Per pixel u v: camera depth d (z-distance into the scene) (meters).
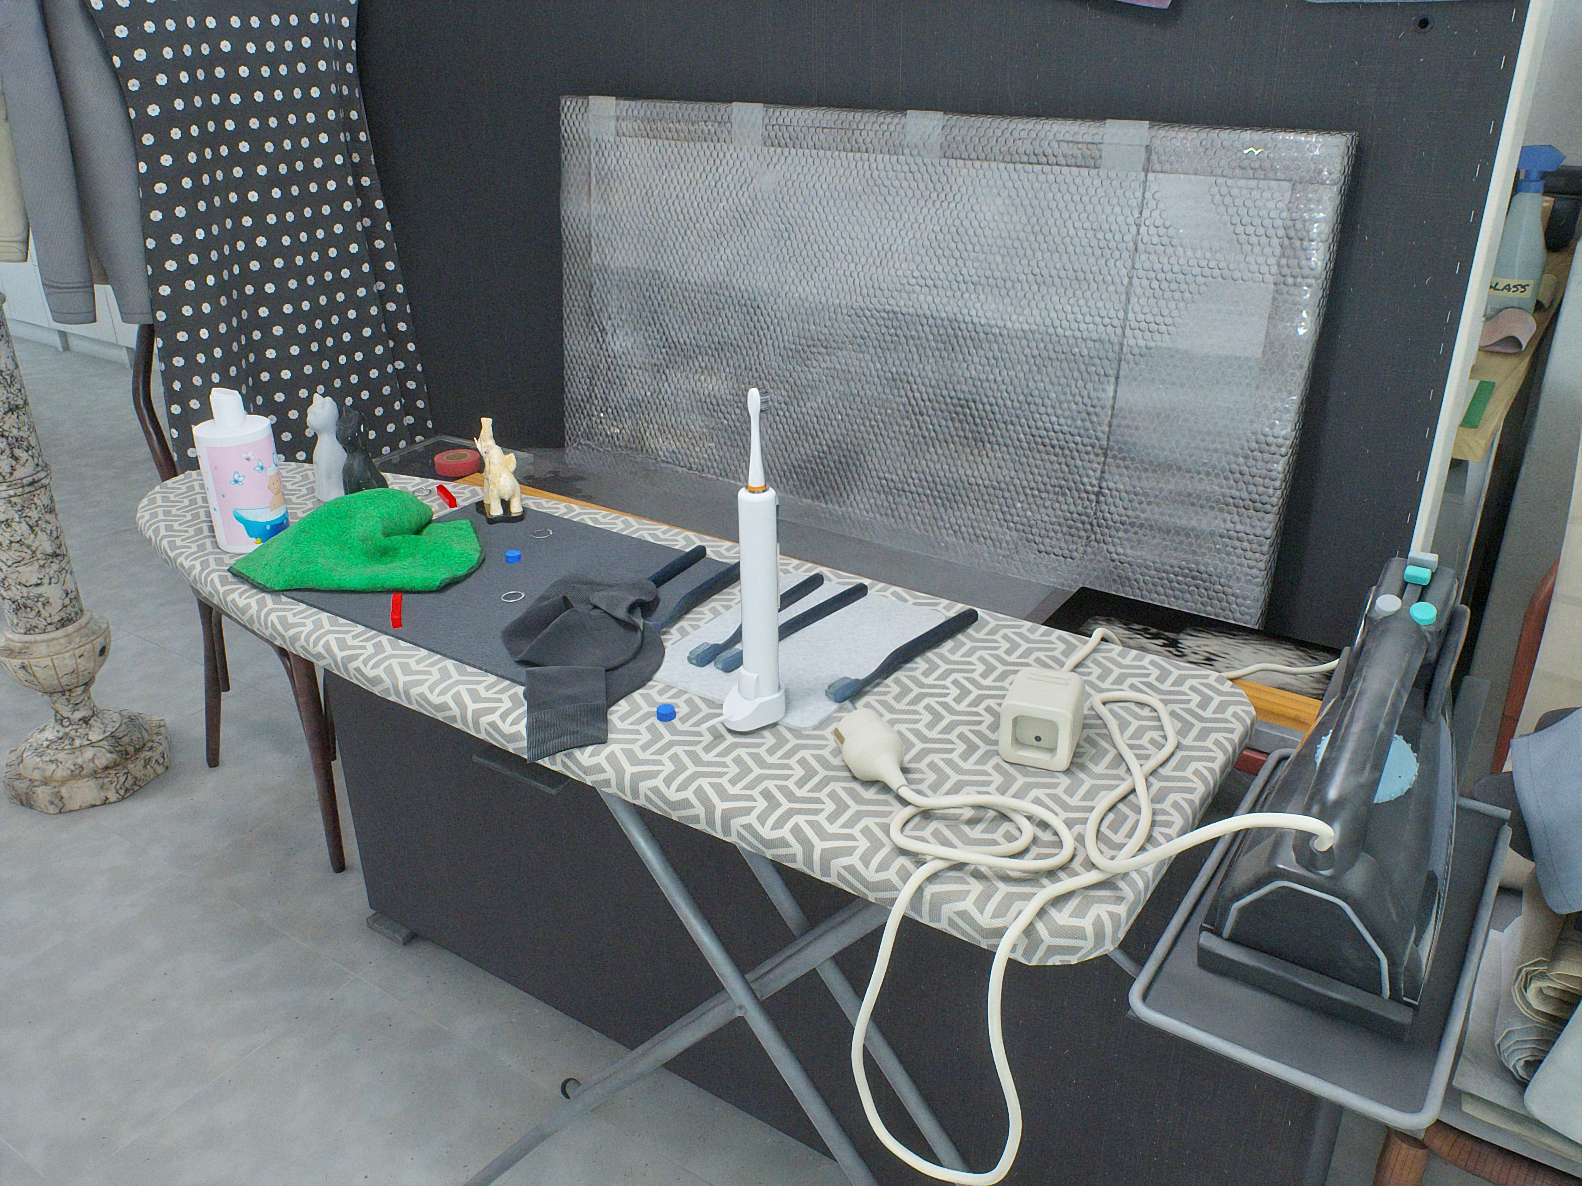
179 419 1.834
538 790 1.632
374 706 1.781
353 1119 1.679
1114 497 1.528
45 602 2.232
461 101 2.001
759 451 0.861
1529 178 1.869
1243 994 0.757
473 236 2.100
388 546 1.179
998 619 1.095
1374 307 1.365
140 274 1.778
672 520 1.659
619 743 0.923
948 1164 1.201
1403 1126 0.664
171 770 2.436
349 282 1.957
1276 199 1.340
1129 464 1.507
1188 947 0.794
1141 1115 1.257
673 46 1.742
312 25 1.812
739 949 1.520
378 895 1.982
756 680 0.923
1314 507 1.480
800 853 0.825
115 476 3.917
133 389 2.124
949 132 1.515
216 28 1.705
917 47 1.547
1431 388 1.363
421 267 2.195
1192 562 1.496
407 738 1.763
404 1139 1.649
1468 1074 1.088
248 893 2.102
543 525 1.289
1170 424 1.467
